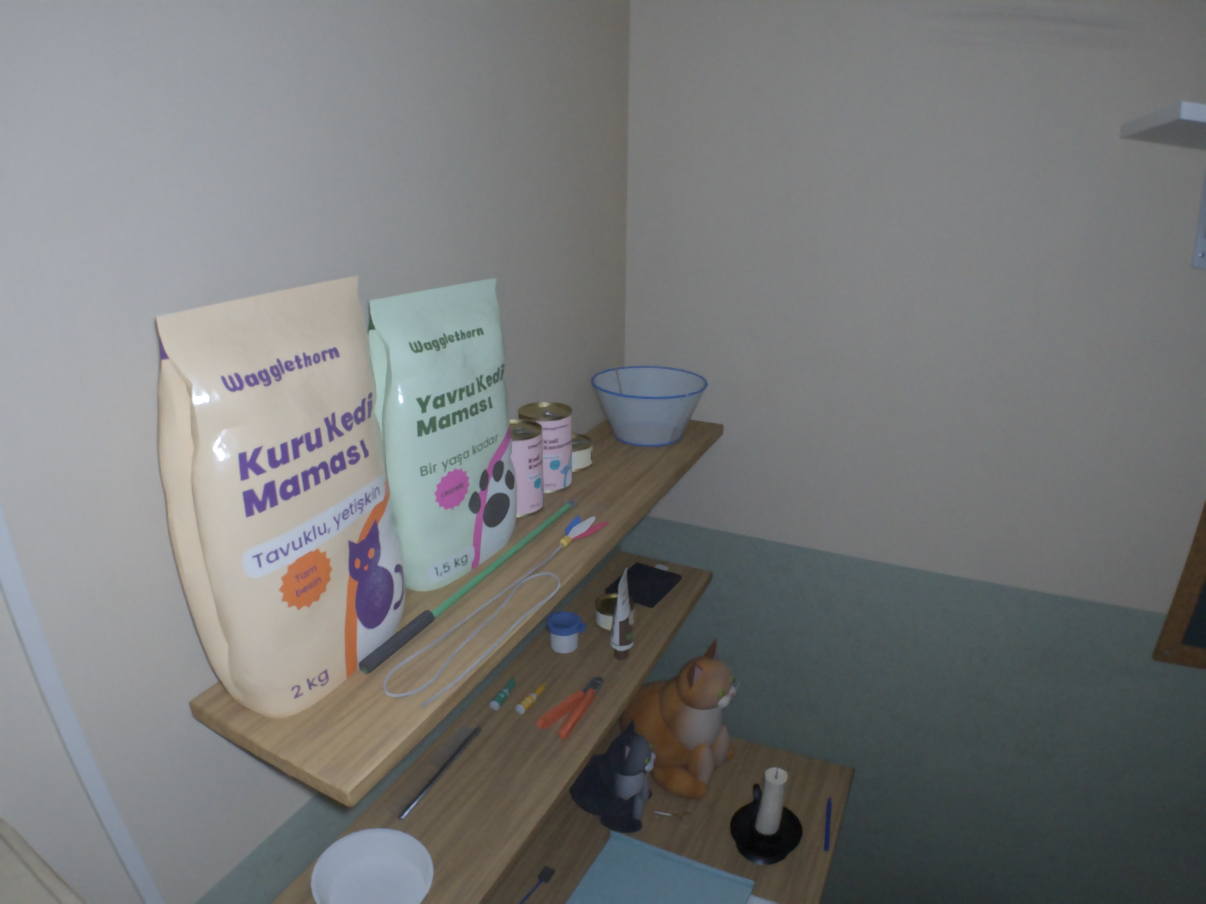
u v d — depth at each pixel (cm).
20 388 41.8
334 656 60.1
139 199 47.7
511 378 102.1
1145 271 94.9
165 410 48.6
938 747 134.9
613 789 125.4
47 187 40.8
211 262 55.0
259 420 50.6
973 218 104.1
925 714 133.9
